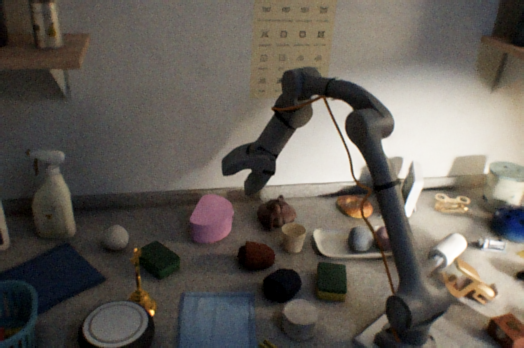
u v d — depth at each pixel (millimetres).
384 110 935
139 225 1320
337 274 1134
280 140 1164
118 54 1202
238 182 1440
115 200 1374
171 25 1192
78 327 1001
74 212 1358
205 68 1259
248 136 1374
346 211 1400
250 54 1263
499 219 1341
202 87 1281
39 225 1232
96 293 1088
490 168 1434
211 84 1282
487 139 1530
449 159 1540
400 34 1311
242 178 1436
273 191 1456
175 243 1259
